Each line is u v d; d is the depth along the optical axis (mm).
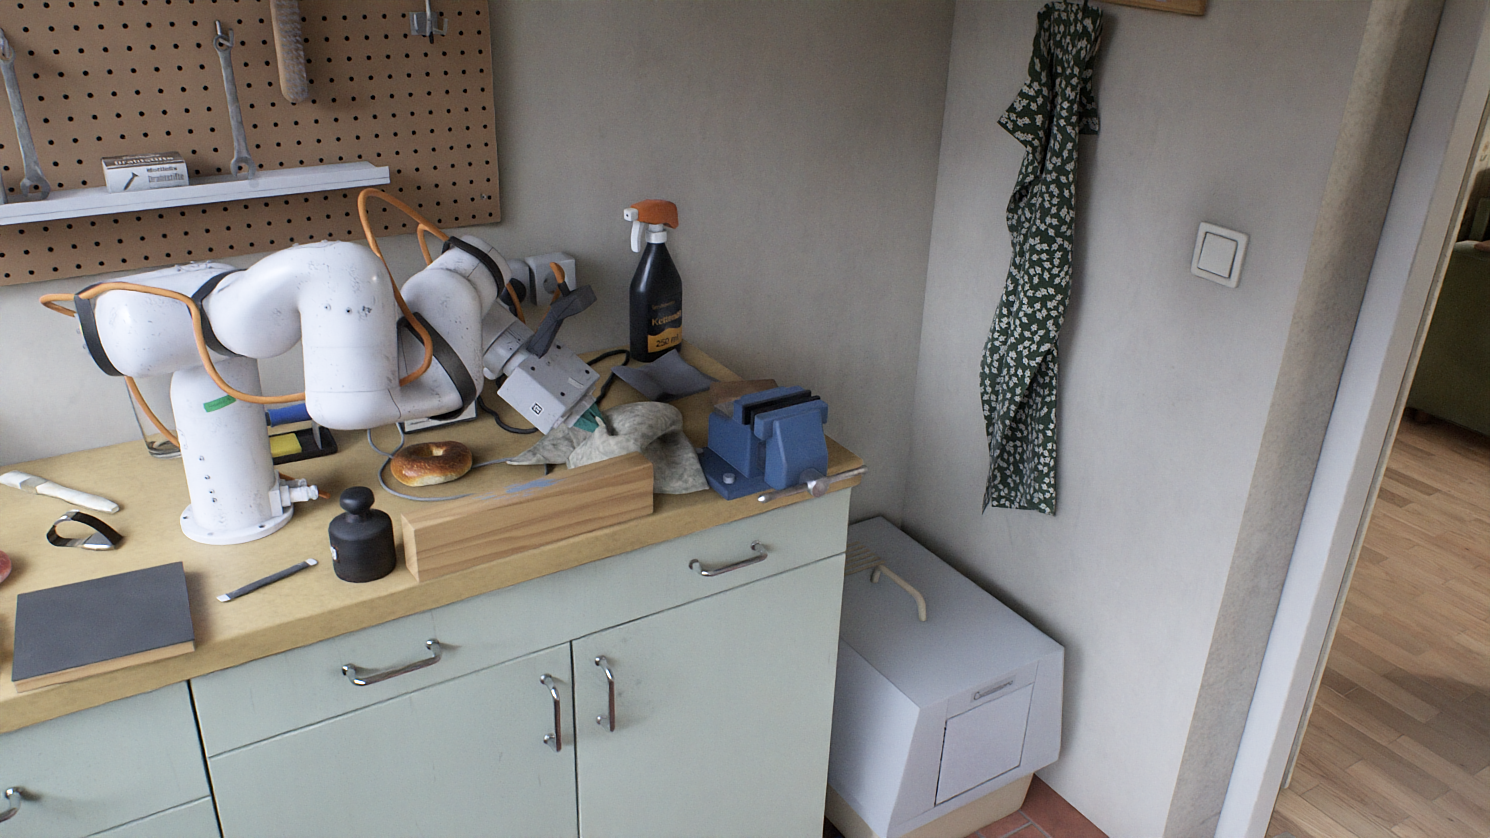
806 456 1445
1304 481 1820
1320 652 1958
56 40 1349
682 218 1918
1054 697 2072
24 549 1336
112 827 1245
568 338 1891
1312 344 1678
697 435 1653
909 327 2290
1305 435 1767
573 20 1692
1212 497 1799
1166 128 1732
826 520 1641
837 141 2025
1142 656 1991
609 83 1759
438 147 1634
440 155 1639
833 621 1732
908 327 2289
